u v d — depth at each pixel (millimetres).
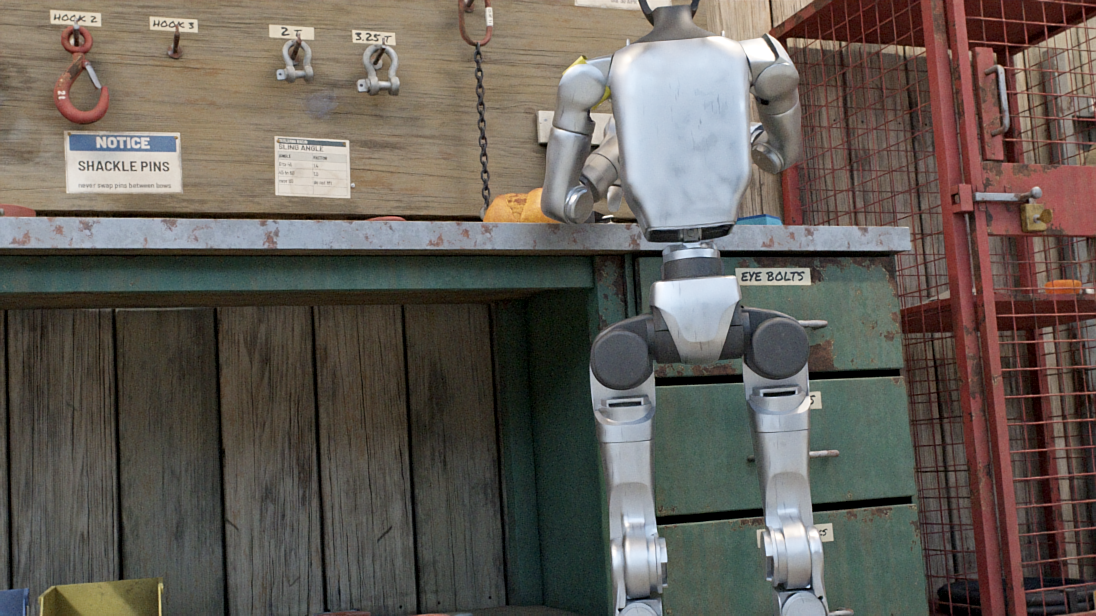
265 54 2464
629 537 1781
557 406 2386
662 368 2052
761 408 1825
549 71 2681
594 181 1946
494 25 2648
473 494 2542
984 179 2320
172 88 2392
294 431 2429
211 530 2352
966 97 2327
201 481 2356
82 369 2305
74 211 2308
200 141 2399
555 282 2044
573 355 2301
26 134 2288
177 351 2369
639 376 1799
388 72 2508
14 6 2307
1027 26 2956
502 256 2017
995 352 2279
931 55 2357
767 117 1926
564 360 2345
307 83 2488
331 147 2488
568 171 1891
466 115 2601
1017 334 3089
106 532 2286
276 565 2386
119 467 2380
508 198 2090
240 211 2410
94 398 2307
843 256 2263
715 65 1800
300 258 1899
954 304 2312
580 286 2060
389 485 2483
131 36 2376
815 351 2161
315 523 2422
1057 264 3161
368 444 2478
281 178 2445
